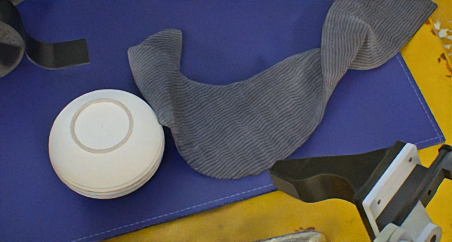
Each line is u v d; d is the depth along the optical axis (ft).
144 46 1.739
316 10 1.924
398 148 1.210
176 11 1.922
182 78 1.780
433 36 1.899
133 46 1.756
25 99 1.780
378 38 1.860
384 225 1.170
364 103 1.776
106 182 1.546
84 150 1.541
